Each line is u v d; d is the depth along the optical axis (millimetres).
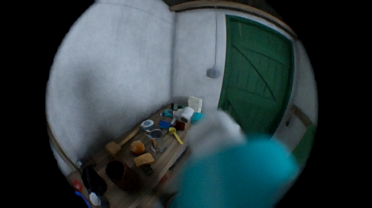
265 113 726
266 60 522
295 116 326
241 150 50
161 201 606
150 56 660
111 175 198
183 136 645
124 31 346
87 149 289
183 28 725
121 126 577
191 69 905
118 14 214
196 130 148
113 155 363
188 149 1214
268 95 647
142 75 658
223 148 59
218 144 89
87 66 239
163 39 708
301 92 224
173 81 1064
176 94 1117
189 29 707
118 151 391
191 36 740
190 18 630
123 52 428
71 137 179
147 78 719
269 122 719
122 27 314
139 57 566
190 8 546
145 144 541
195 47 781
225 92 864
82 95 258
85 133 291
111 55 359
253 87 722
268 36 362
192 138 146
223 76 786
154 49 667
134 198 202
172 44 860
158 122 784
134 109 675
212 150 63
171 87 1112
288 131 407
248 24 428
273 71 518
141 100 725
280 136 540
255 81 687
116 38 328
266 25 266
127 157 417
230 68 777
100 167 278
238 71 747
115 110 508
